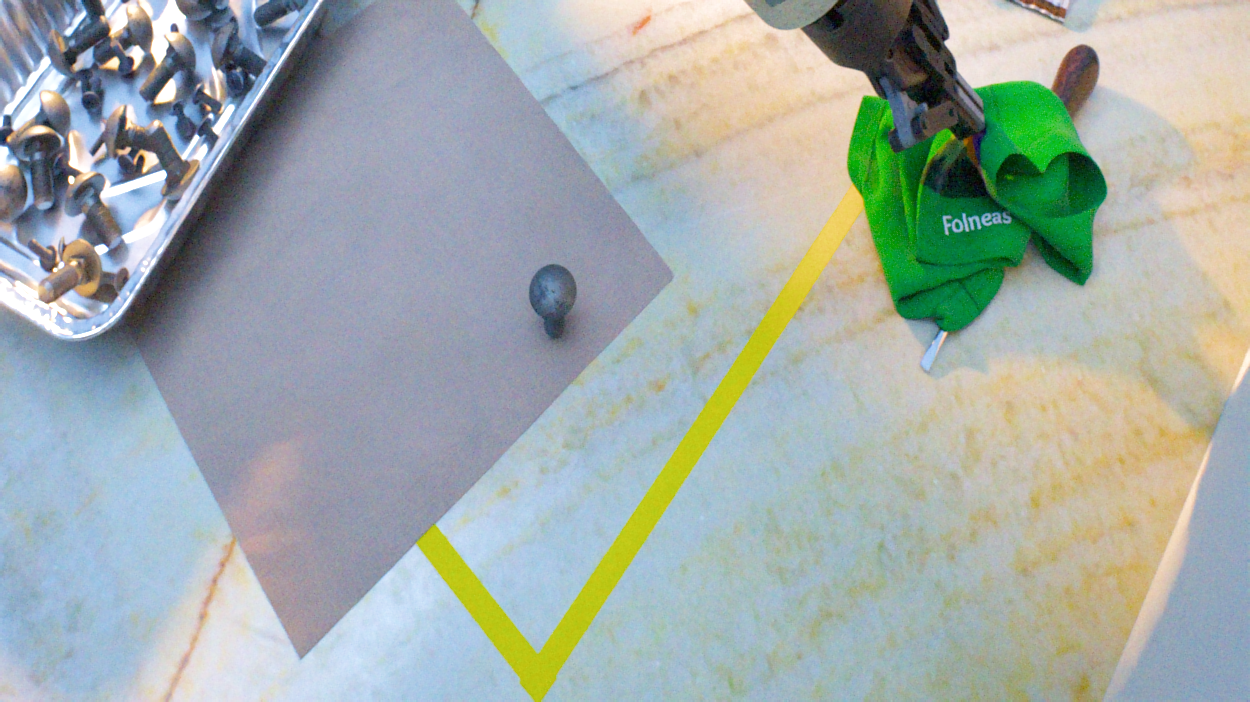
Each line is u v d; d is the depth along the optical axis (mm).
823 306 823
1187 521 701
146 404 770
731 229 853
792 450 767
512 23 949
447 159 877
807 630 707
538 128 894
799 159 887
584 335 805
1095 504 752
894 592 720
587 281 827
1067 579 726
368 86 910
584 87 917
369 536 728
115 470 746
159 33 932
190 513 733
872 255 845
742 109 910
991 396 790
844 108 913
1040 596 721
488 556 725
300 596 708
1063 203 851
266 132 885
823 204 867
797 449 767
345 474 748
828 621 710
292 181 863
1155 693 530
